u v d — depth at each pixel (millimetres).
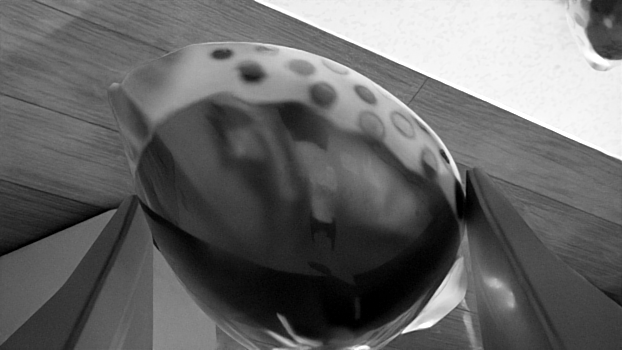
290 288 114
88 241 1482
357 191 116
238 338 127
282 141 116
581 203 1709
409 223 119
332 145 117
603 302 103
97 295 115
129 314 128
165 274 1558
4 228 1537
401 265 118
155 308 1448
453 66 333
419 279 121
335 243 114
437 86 1432
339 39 1333
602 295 104
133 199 138
